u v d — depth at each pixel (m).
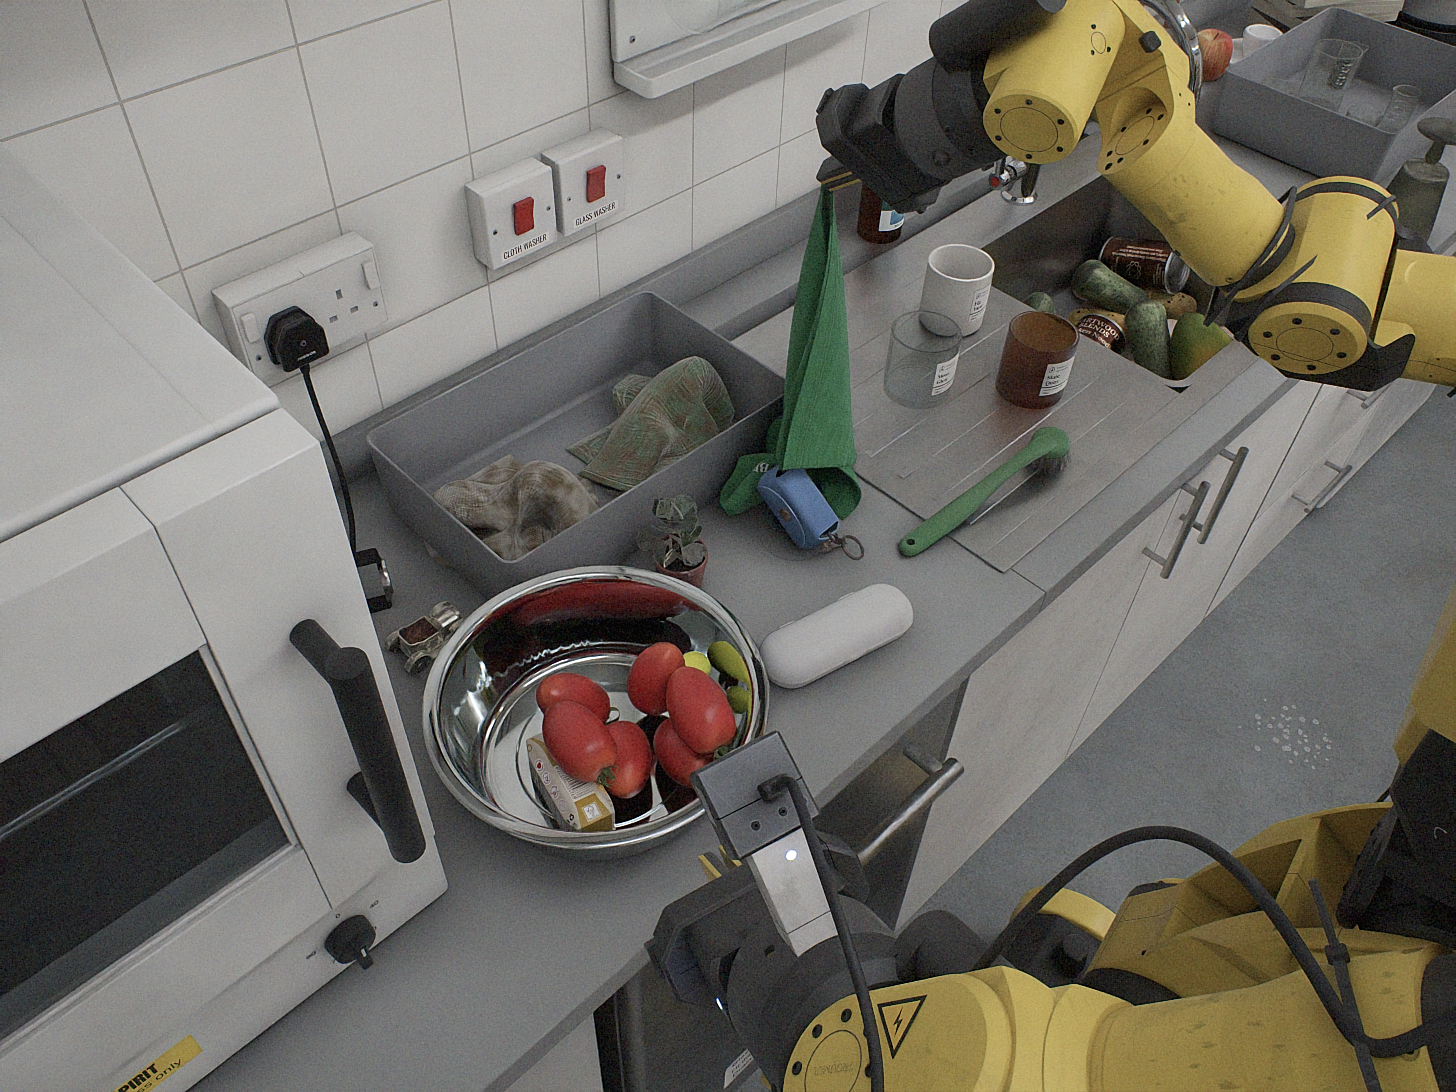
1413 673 2.276
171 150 0.947
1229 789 2.087
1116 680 1.931
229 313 1.028
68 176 0.902
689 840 0.988
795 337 1.126
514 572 1.071
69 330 0.626
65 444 0.566
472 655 1.024
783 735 1.062
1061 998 0.412
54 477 0.550
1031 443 1.278
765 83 1.404
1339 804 2.072
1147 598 1.750
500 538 1.160
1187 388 1.412
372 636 0.684
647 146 1.322
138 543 0.534
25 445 0.565
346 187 1.079
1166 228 0.852
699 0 1.239
